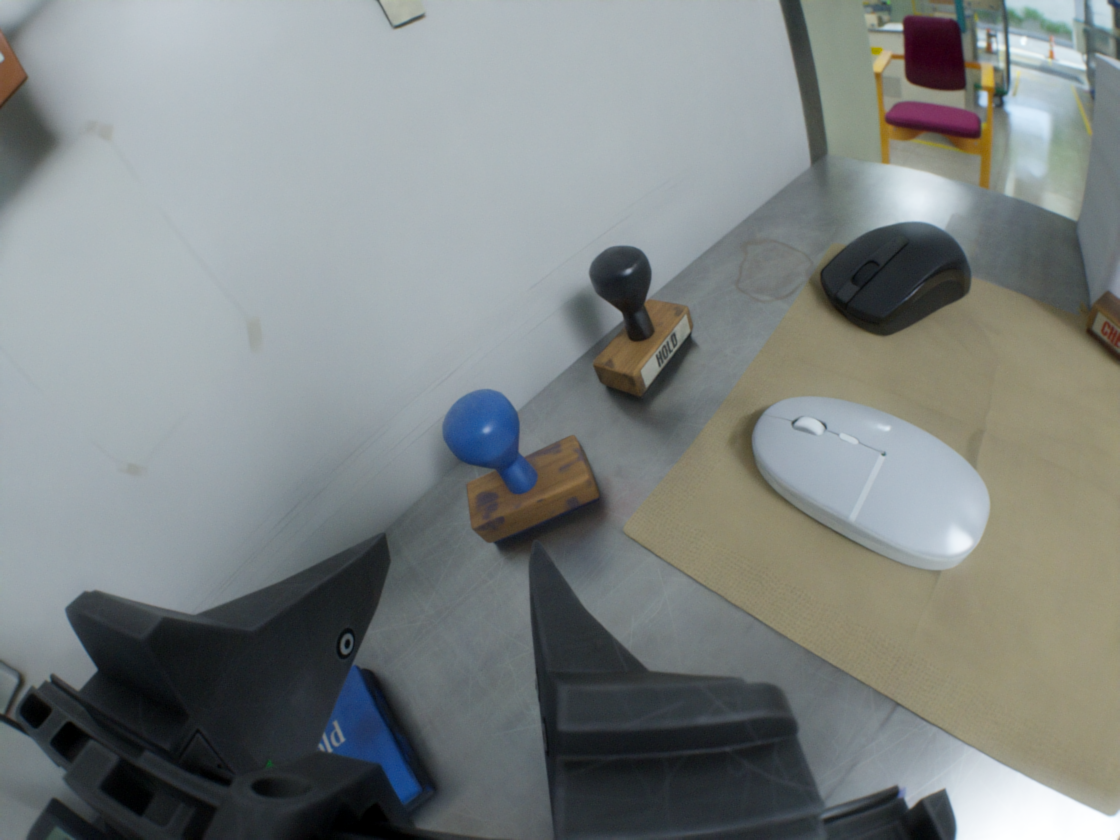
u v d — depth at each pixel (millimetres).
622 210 268
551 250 253
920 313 193
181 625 51
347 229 183
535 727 157
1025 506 119
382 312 212
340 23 131
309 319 192
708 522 185
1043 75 2231
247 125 134
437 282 222
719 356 245
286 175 155
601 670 65
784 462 169
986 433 145
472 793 144
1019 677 86
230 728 56
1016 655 91
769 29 258
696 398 233
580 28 190
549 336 280
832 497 150
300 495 226
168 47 93
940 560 120
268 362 188
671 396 241
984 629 104
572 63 200
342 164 167
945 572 125
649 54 220
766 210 328
